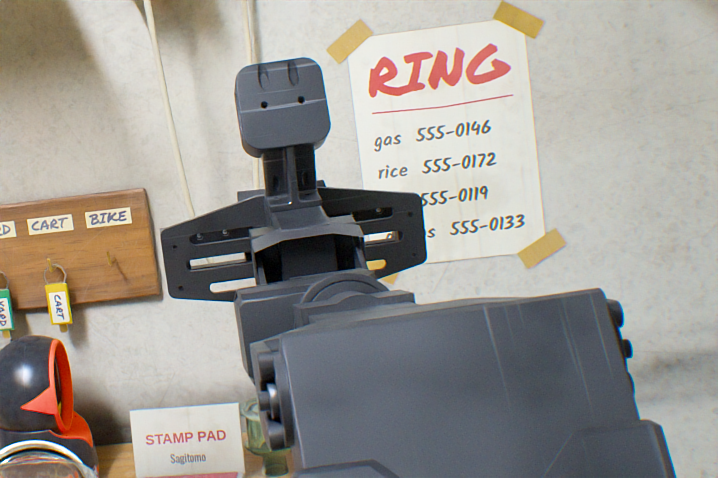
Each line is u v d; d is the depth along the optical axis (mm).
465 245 1325
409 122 1311
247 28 1295
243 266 770
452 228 1324
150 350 1386
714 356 1313
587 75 1283
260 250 705
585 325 356
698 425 1326
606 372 350
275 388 368
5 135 1367
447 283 1335
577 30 1277
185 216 1357
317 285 568
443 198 1320
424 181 1319
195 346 1379
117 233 1357
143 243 1355
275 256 706
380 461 345
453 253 1328
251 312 574
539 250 1316
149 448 1271
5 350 1285
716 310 1305
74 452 1276
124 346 1389
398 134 1315
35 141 1364
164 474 1267
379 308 516
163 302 1375
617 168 1294
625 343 368
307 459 346
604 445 338
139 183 1357
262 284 626
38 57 1349
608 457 336
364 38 1303
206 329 1374
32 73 1352
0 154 1371
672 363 1319
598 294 360
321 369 357
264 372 368
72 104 1352
